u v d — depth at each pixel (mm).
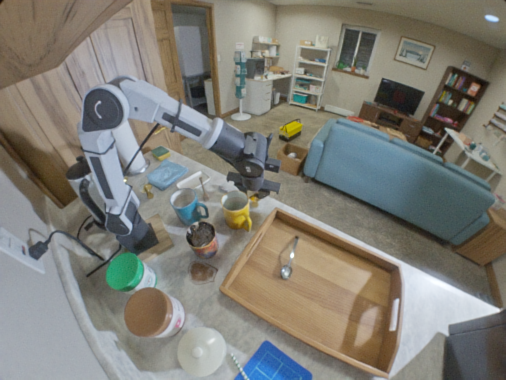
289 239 482
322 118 3659
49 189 542
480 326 184
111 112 176
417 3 1316
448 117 2441
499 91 1319
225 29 2378
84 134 197
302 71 3584
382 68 2761
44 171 502
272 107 4030
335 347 285
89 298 293
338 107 3858
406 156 1154
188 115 234
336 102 3809
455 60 1828
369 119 3266
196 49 2722
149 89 205
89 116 170
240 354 287
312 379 249
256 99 3360
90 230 474
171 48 1820
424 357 240
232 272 367
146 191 550
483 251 1043
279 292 377
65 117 505
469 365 158
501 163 1244
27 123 386
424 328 287
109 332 255
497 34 927
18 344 88
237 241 484
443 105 2393
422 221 1330
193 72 2943
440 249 1338
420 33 1949
